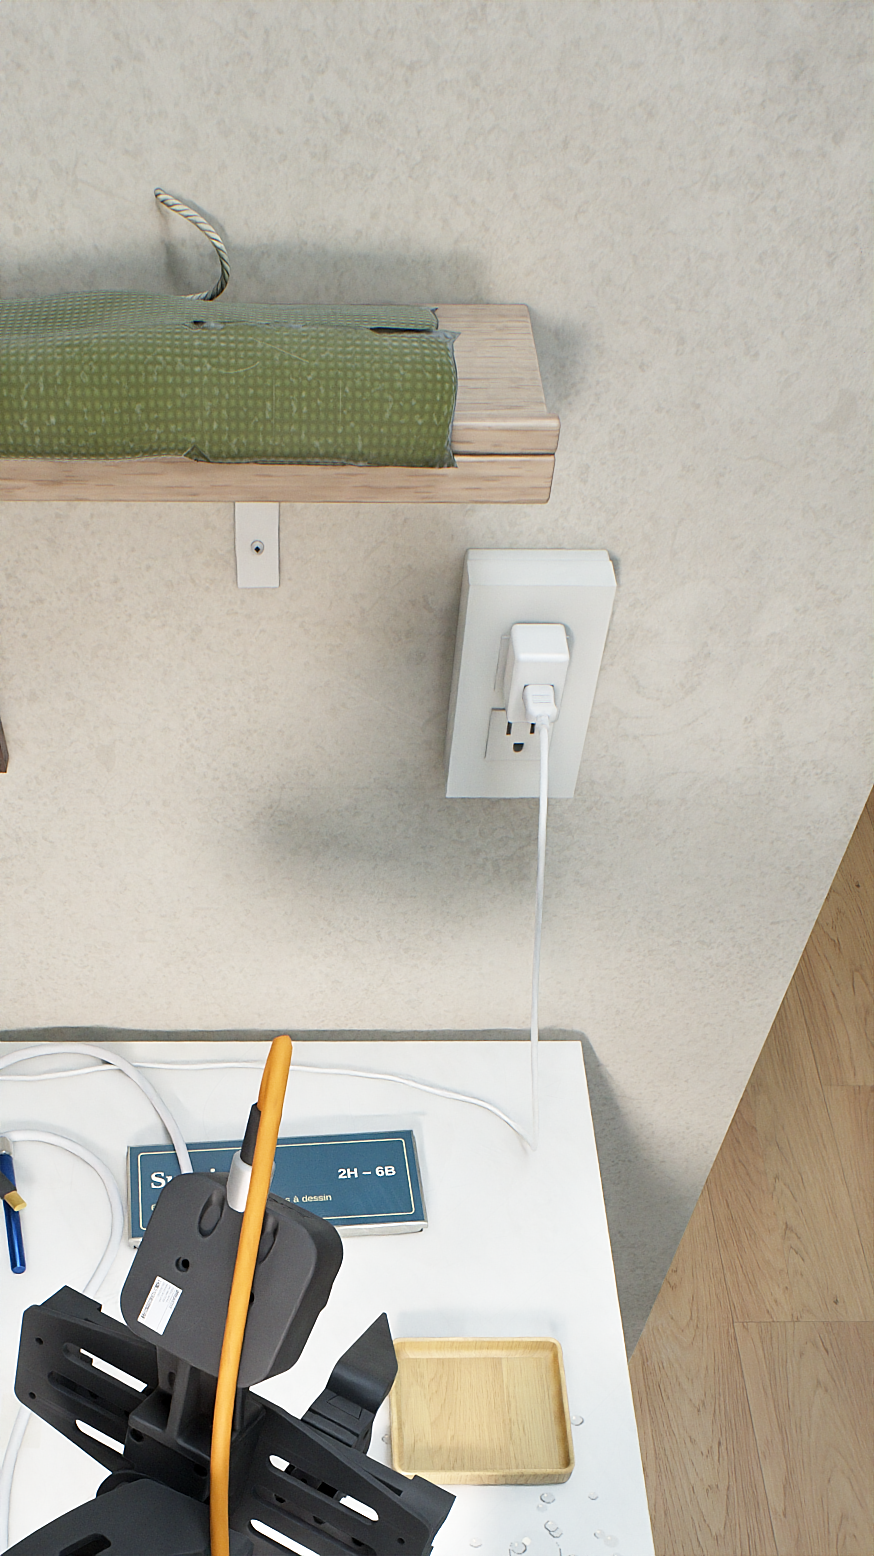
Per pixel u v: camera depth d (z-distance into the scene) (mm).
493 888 856
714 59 518
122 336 498
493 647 686
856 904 2087
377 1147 882
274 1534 764
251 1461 424
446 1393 805
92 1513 373
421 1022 957
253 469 528
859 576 689
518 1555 760
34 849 827
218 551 675
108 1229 864
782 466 644
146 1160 874
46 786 789
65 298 566
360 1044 942
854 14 508
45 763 776
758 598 698
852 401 620
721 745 771
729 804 805
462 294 583
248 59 517
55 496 536
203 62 517
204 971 913
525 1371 812
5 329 550
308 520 662
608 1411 805
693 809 808
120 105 528
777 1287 1744
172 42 512
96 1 502
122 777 784
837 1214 1801
